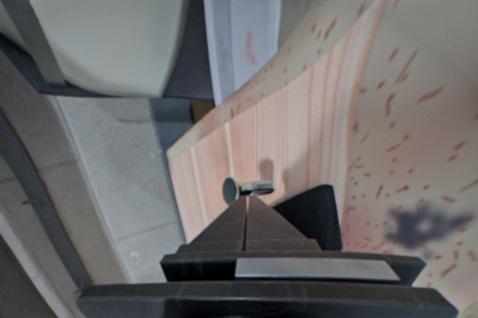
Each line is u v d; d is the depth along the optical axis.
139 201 0.426
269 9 0.087
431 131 0.057
